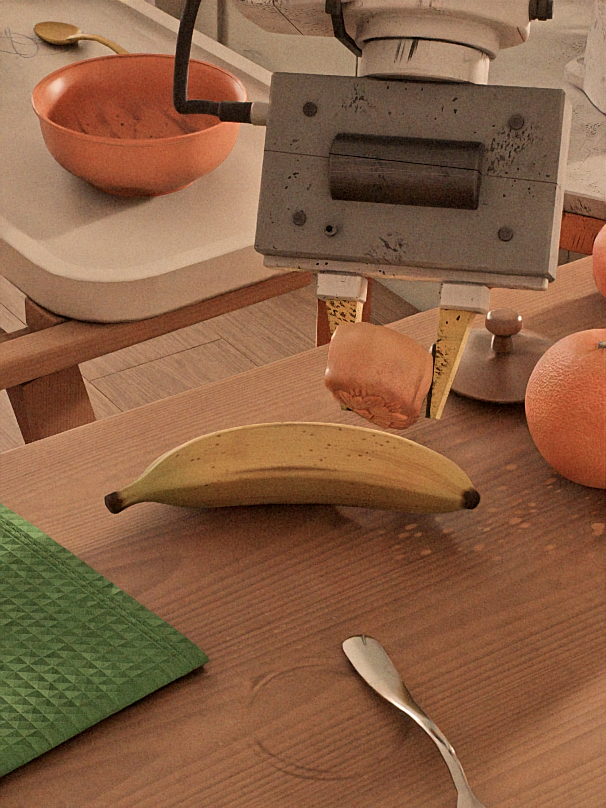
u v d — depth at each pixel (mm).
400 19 876
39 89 1253
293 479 957
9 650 871
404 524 967
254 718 849
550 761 830
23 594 904
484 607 915
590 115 1518
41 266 1140
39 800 805
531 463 1013
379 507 966
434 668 878
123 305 1136
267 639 893
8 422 2418
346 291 898
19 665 863
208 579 928
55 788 811
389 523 968
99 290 1130
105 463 1006
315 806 805
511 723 849
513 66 1594
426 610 912
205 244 1190
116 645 875
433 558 945
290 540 955
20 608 895
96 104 1297
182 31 910
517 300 1152
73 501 978
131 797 808
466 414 1050
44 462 1005
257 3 890
